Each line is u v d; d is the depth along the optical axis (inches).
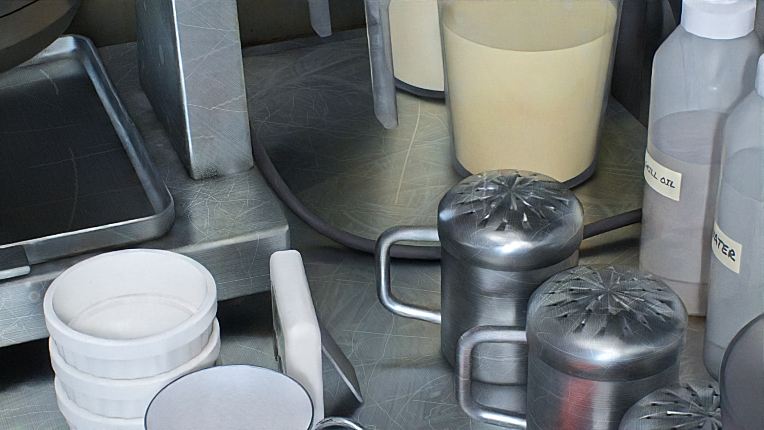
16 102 40.13
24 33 33.06
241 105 36.93
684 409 27.43
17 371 34.76
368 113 43.80
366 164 41.60
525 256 32.35
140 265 32.47
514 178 33.67
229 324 36.03
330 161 41.76
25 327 34.50
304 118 43.63
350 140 42.63
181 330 30.21
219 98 36.71
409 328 35.80
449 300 33.80
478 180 33.75
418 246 37.91
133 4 47.09
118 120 39.14
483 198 33.06
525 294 32.88
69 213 35.88
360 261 37.98
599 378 29.54
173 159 37.97
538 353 30.15
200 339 30.91
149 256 32.37
